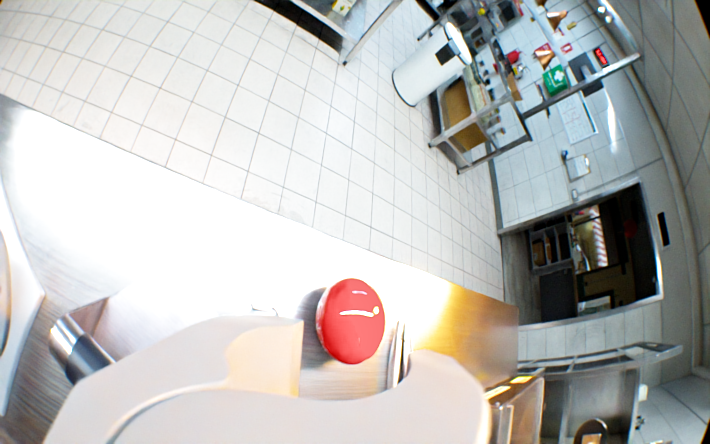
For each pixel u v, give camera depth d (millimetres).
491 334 463
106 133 705
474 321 421
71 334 64
